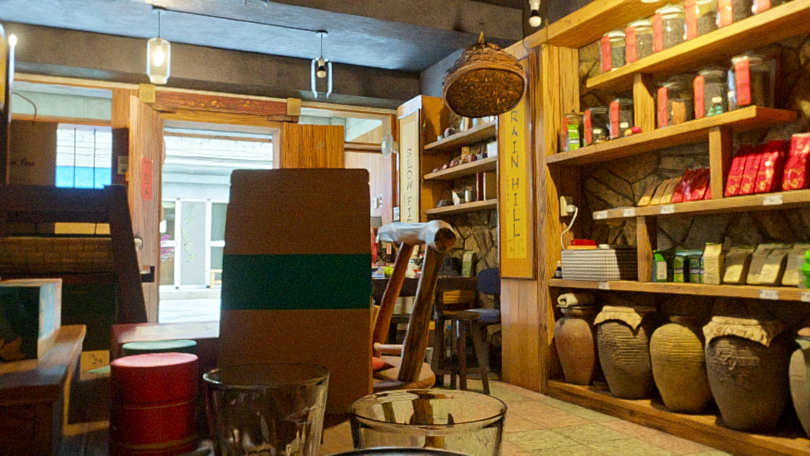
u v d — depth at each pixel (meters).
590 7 3.749
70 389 0.671
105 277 1.020
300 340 0.679
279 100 6.290
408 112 6.144
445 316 4.060
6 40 1.231
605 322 3.561
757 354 2.768
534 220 4.254
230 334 0.682
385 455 0.238
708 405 3.355
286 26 5.164
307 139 6.259
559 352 3.937
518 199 4.423
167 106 5.786
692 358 3.092
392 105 6.591
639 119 3.500
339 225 0.713
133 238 1.013
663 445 3.005
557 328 3.941
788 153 2.784
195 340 0.743
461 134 5.247
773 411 2.791
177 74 5.524
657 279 3.323
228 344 0.680
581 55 4.318
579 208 4.256
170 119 5.813
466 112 4.415
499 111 4.400
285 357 0.676
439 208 5.581
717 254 3.006
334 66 6.122
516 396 4.092
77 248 1.015
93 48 5.262
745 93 2.905
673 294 3.590
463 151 5.438
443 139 5.535
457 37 4.721
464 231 5.711
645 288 3.364
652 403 3.385
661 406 3.316
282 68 5.910
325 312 0.686
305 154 6.245
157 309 5.681
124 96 5.699
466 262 5.570
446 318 4.065
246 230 0.710
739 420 2.837
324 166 6.291
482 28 4.681
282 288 0.691
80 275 1.005
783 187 2.749
